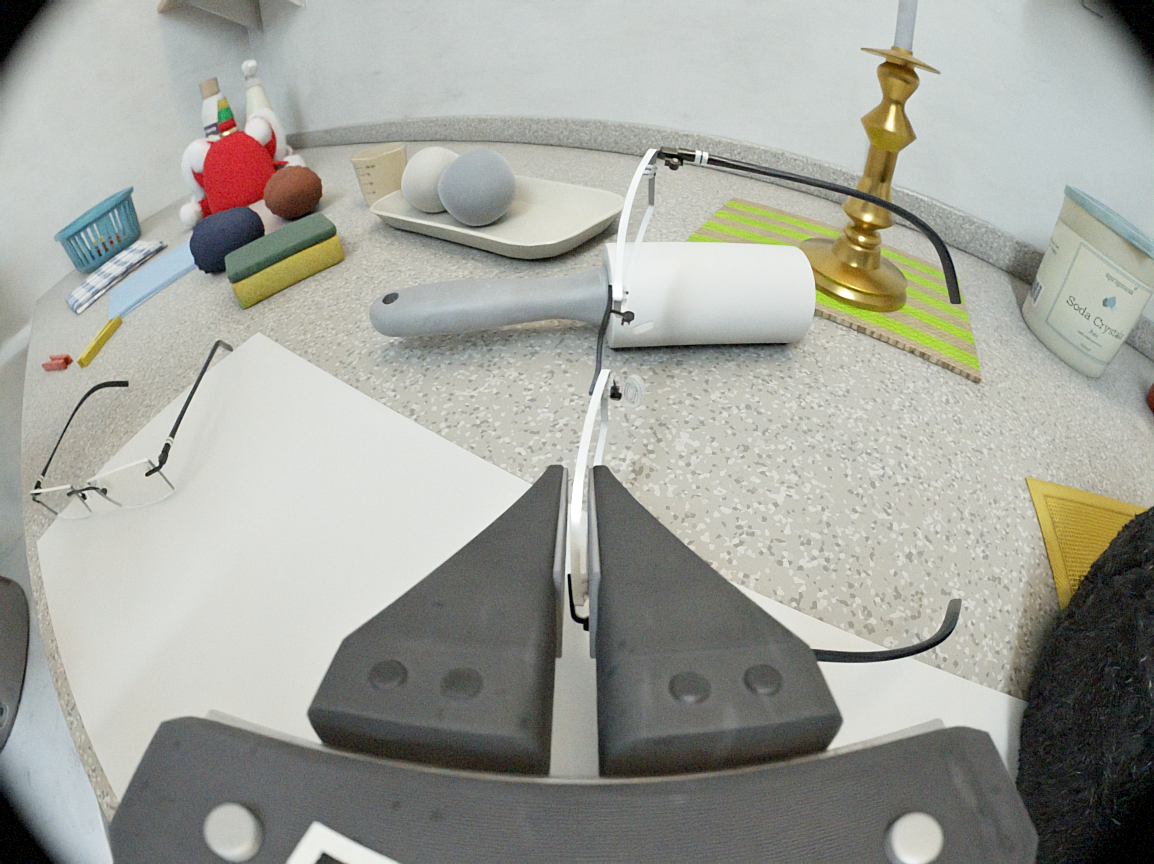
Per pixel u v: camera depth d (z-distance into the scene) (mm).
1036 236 301
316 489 179
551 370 227
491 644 53
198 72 611
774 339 222
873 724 108
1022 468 172
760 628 55
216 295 323
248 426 207
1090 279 189
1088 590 90
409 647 51
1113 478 158
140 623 128
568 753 113
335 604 144
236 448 196
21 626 206
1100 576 86
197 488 179
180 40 524
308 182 404
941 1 216
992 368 227
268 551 158
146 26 433
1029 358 236
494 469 185
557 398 214
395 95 627
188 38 537
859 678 120
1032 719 87
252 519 168
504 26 466
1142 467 160
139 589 139
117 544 153
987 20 199
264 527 165
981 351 239
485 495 177
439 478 183
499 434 199
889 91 184
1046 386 215
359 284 302
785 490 174
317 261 316
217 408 218
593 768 110
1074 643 84
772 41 344
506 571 69
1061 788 54
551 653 61
